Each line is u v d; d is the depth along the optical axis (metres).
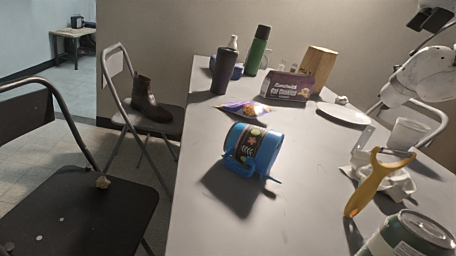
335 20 1.505
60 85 2.653
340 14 1.487
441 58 0.503
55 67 3.145
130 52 1.706
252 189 0.481
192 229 0.372
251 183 0.497
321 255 0.370
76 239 0.629
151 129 1.215
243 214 0.418
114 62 1.294
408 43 1.532
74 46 3.044
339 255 0.376
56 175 0.819
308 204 0.469
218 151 0.586
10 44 2.360
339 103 1.109
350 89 1.701
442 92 0.497
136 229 0.686
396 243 0.284
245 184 0.491
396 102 0.611
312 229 0.414
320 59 1.134
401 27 1.493
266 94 1.002
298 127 0.803
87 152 0.853
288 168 0.571
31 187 1.335
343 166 0.623
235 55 0.883
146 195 0.807
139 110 1.376
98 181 0.780
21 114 0.685
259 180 0.500
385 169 0.393
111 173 1.543
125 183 0.841
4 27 2.248
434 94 0.507
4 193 1.270
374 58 1.591
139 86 1.302
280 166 0.573
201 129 0.673
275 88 0.995
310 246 0.381
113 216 0.712
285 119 0.847
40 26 2.761
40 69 2.904
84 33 3.193
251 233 0.385
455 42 1.507
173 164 1.736
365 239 0.414
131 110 1.358
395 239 0.286
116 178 0.855
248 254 0.350
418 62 0.531
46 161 1.540
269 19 1.533
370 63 1.608
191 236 0.361
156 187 1.499
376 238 0.311
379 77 1.645
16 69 2.506
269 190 0.487
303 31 1.549
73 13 3.428
